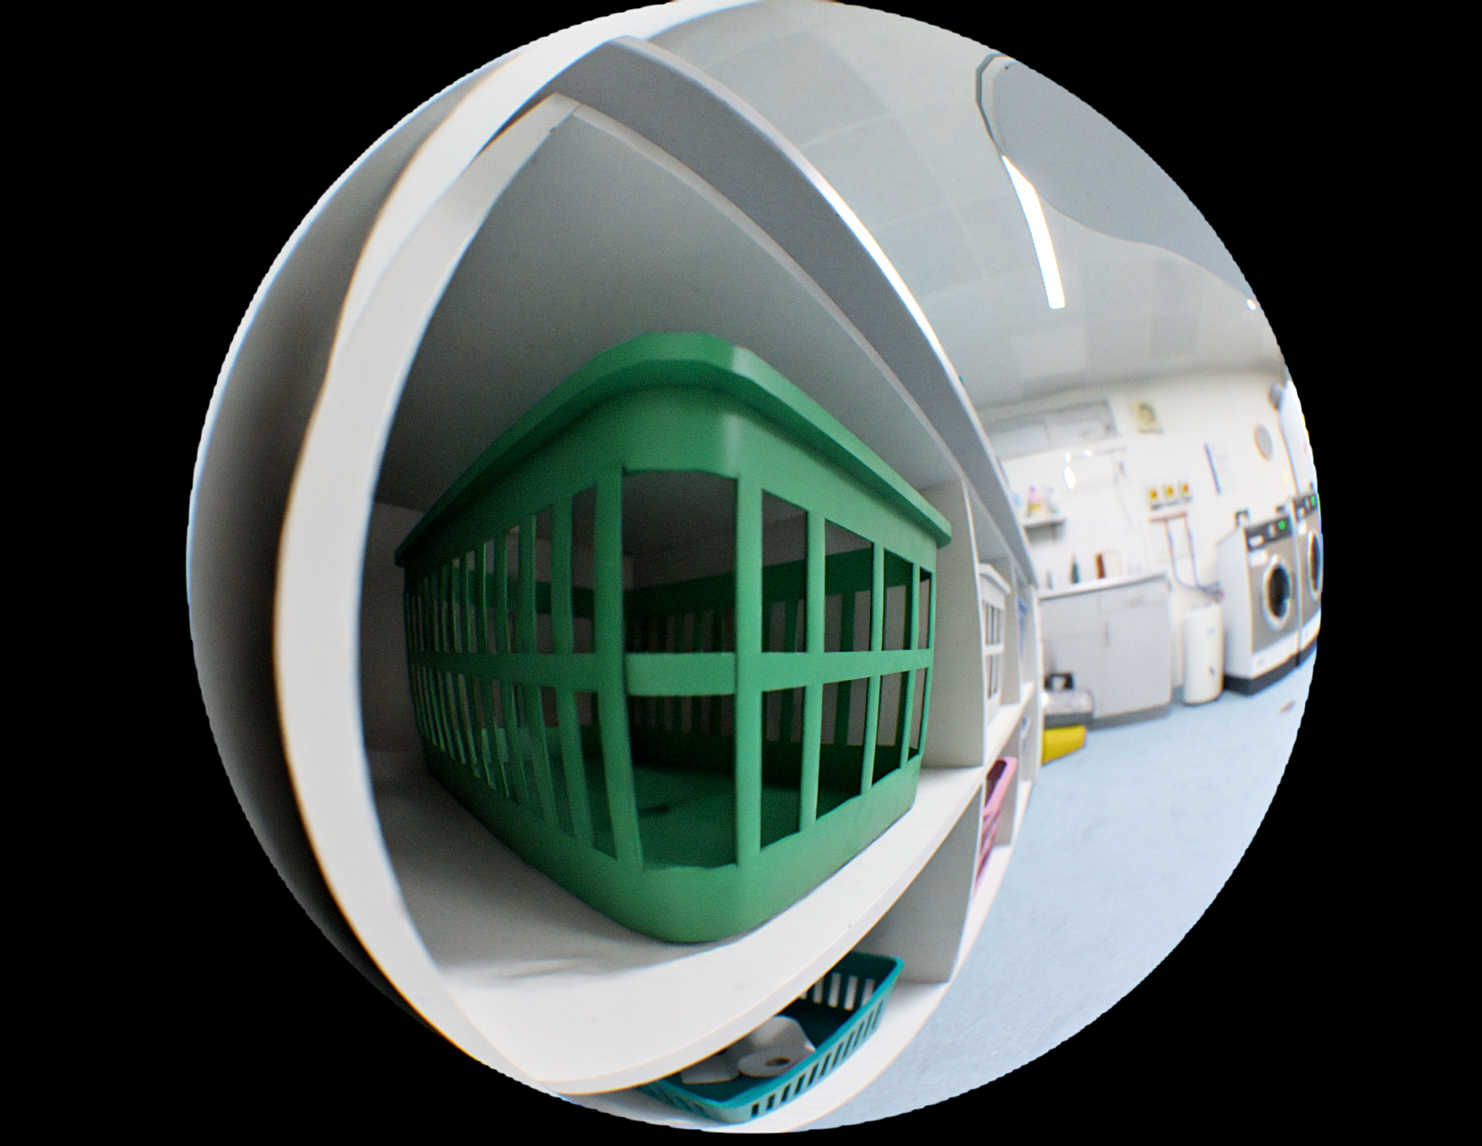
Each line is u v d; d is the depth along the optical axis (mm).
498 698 592
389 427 310
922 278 2006
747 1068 216
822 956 146
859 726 548
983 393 3097
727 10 357
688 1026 91
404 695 469
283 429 125
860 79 810
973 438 447
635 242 187
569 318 238
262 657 127
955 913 411
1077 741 1779
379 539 471
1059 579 2823
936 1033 313
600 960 132
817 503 226
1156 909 328
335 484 53
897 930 447
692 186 155
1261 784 340
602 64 74
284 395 104
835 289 250
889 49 572
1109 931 379
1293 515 921
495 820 246
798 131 1148
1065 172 138
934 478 513
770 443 197
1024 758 1289
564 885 192
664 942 157
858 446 242
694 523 664
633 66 81
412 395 276
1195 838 476
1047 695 1823
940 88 752
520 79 100
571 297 220
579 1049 62
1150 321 1767
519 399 317
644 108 112
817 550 224
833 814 229
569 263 193
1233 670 1515
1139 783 1071
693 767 548
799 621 624
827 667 226
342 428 54
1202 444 2058
